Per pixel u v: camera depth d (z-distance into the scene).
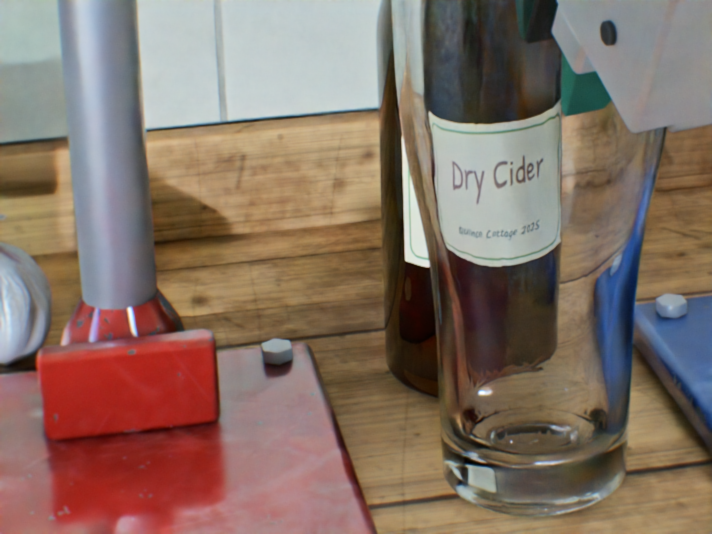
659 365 0.689
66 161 0.807
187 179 0.822
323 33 0.828
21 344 0.708
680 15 0.447
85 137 0.621
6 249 0.716
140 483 0.608
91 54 0.611
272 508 0.592
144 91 0.819
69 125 0.627
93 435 0.635
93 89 0.615
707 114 0.483
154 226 0.825
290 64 0.830
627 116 0.475
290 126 0.826
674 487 0.628
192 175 0.822
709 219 0.842
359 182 0.839
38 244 0.816
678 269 0.792
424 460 0.648
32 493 0.602
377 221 0.848
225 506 0.594
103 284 0.638
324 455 0.623
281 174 0.830
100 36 0.609
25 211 0.810
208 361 0.635
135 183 0.631
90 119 0.619
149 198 0.642
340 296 0.775
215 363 0.636
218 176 0.824
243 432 0.638
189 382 0.636
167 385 0.634
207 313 0.762
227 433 0.638
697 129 0.866
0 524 0.585
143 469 0.616
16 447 0.631
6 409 0.656
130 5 0.614
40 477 0.612
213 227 0.831
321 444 0.630
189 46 0.817
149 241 0.642
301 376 0.676
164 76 0.819
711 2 0.449
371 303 0.768
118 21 0.610
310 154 0.830
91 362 0.626
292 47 0.827
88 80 0.614
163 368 0.632
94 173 0.625
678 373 0.674
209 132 0.820
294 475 0.611
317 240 0.829
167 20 0.811
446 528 0.607
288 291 0.780
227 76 0.825
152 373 0.632
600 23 0.479
